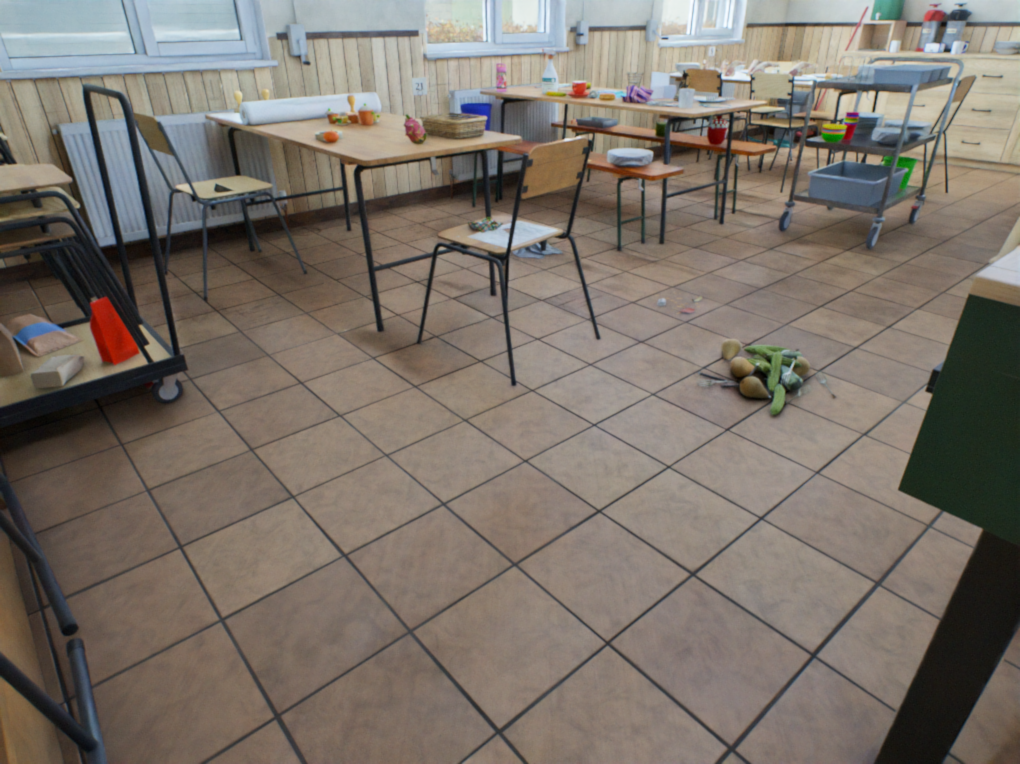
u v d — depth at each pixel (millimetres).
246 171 3809
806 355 2569
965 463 815
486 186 2911
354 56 4068
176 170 3572
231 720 1246
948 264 3490
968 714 968
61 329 2393
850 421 2147
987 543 865
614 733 1218
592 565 1593
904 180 4011
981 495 813
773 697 1279
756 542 1657
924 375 2416
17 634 1334
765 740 1204
